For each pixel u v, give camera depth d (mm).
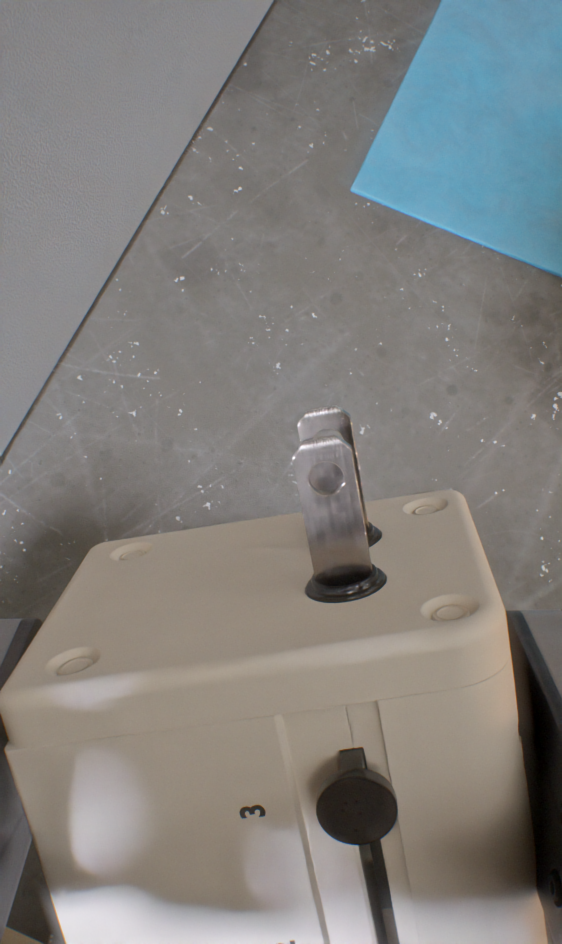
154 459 327
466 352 352
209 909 101
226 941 103
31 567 311
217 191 366
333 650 92
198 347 343
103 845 99
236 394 338
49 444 326
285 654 93
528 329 358
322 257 360
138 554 127
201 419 334
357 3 403
